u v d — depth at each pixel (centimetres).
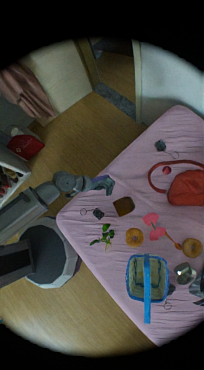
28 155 148.5
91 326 114.5
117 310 111.8
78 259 109.0
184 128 66.2
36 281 106.3
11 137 126.8
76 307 120.3
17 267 94.0
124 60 146.7
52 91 125.9
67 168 142.4
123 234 66.3
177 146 65.9
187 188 53.3
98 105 144.7
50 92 125.8
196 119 65.3
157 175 66.5
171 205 63.2
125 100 137.6
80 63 114.4
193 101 65.0
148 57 63.0
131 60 144.5
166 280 48.8
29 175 152.7
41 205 43.6
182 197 54.2
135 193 67.4
